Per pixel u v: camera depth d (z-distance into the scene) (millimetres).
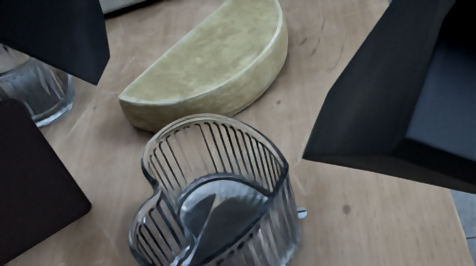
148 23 456
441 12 70
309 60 355
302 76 347
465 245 237
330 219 268
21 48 111
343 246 256
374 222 259
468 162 64
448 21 67
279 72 352
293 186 290
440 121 64
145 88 343
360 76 103
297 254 261
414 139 63
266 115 333
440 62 66
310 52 360
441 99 65
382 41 97
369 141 80
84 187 344
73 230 321
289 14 397
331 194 278
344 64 341
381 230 255
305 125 317
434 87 65
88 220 323
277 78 353
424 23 77
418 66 72
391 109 76
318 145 116
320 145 114
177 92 331
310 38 370
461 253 235
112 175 343
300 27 382
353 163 101
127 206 320
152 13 465
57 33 121
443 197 256
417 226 250
